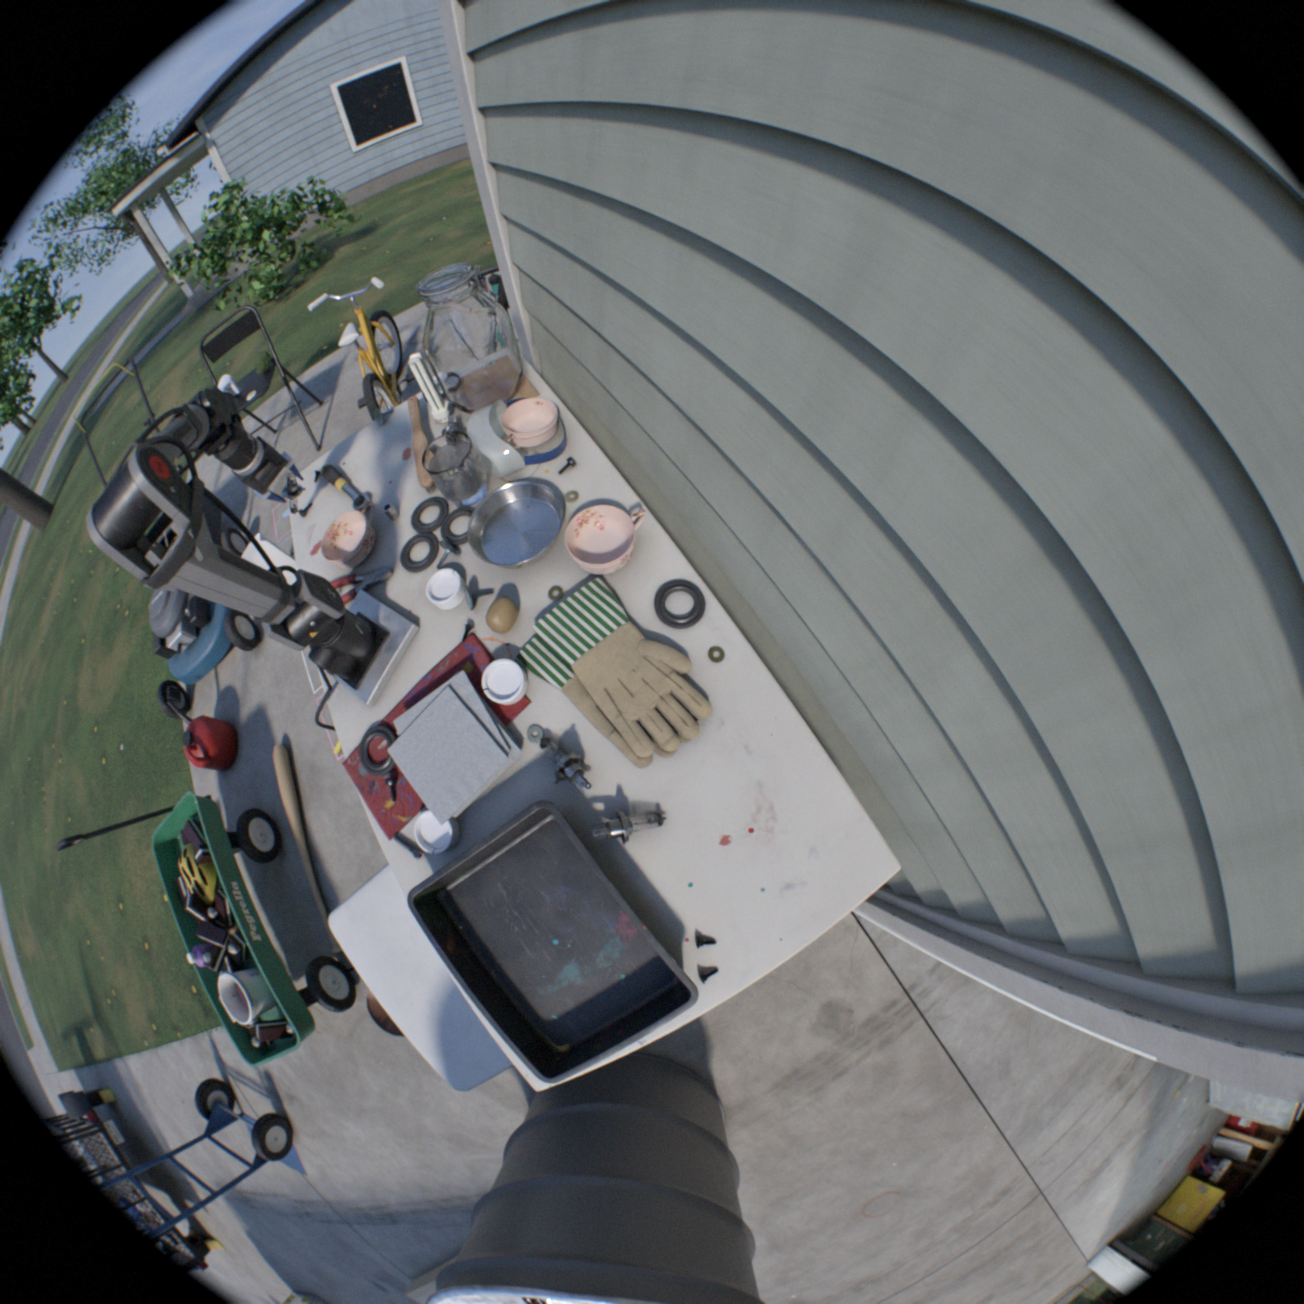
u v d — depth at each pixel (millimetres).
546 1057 399
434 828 498
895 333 209
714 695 573
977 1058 919
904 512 298
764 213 217
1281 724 80
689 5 87
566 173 334
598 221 374
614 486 673
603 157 279
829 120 124
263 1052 655
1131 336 96
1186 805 154
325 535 603
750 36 96
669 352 451
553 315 669
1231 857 112
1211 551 105
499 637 594
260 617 359
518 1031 403
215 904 792
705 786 538
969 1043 945
